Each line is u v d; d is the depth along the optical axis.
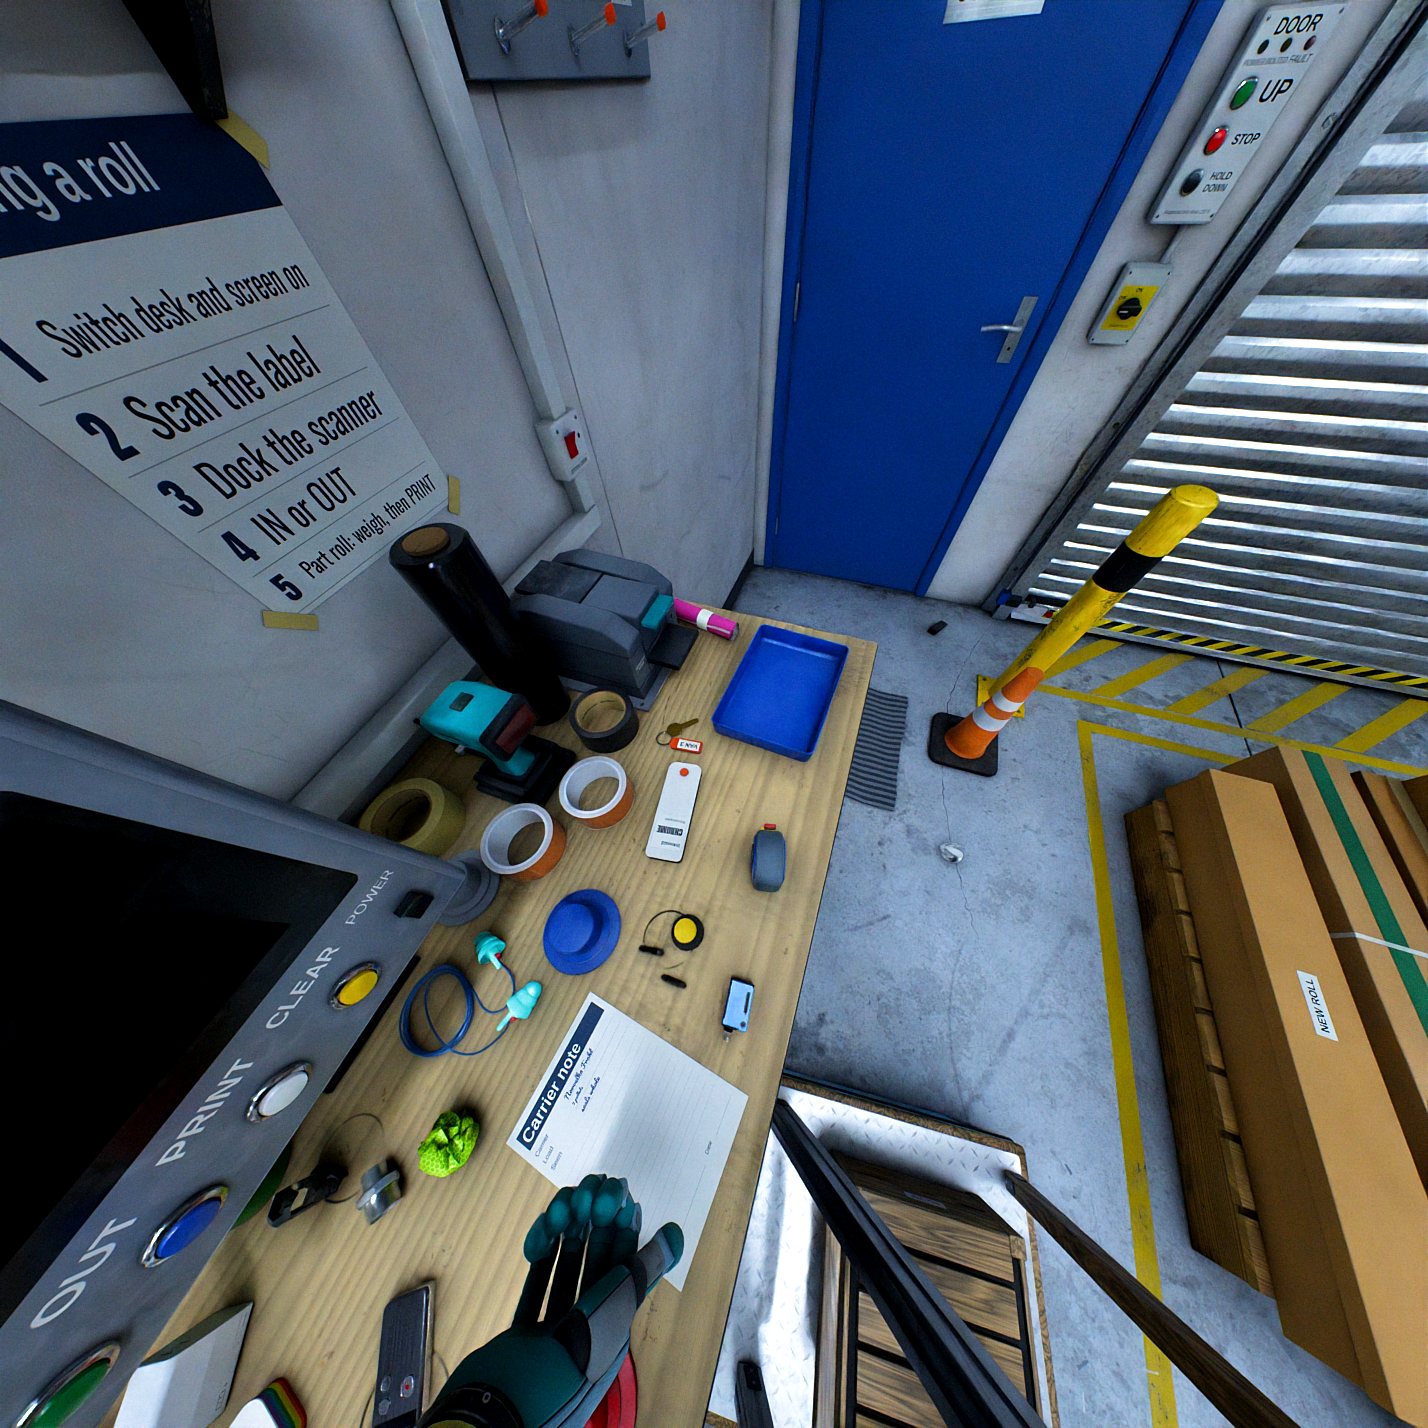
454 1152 0.359
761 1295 0.800
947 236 1.157
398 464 0.497
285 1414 0.302
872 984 1.212
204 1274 0.348
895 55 0.969
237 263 0.343
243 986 0.234
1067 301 1.167
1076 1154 1.003
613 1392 0.301
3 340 0.264
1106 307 1.129
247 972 0.234
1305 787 1.150
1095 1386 0.827
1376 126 0.822
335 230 0.392
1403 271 0.942
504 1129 0.389
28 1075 0.169
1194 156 0.908
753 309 1.348
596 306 0.720
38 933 0.161
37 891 0.158
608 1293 0.211
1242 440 1.252
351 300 0.417
